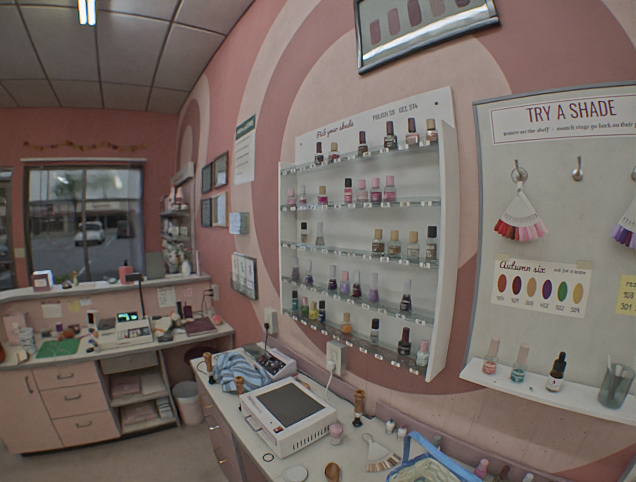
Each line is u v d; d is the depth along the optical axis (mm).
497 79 451
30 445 761
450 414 576
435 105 570
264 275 1325
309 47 952
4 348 829
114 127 2746
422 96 594
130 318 1488
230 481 993
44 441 832
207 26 1568
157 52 1770
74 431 981
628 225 261
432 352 537
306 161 983
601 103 282
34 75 1432
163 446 1287
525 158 425
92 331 1383
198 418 1573
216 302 2018
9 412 719
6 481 515
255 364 1059
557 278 388
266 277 1309
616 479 207
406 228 671
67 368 1016
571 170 354
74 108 2339
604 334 303
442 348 565
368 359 811
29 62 1233
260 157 1300
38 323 1190
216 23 1550
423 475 458
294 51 1036
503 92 447
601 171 307
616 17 206
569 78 327
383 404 738
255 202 1360
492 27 423
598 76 279
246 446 622
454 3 473
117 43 1486
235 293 1663
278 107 1152
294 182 1033
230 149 1624
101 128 2631
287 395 778
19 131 1889
